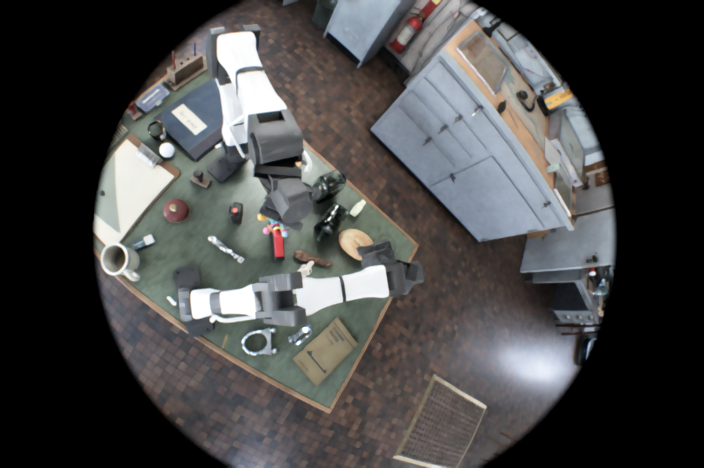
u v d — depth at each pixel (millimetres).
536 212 1756
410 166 2133
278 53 1834
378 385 1729
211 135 694
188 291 493
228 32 1655
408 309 1971
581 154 1829
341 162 1924
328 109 1958
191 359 1234
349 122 2033
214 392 1252
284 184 354
